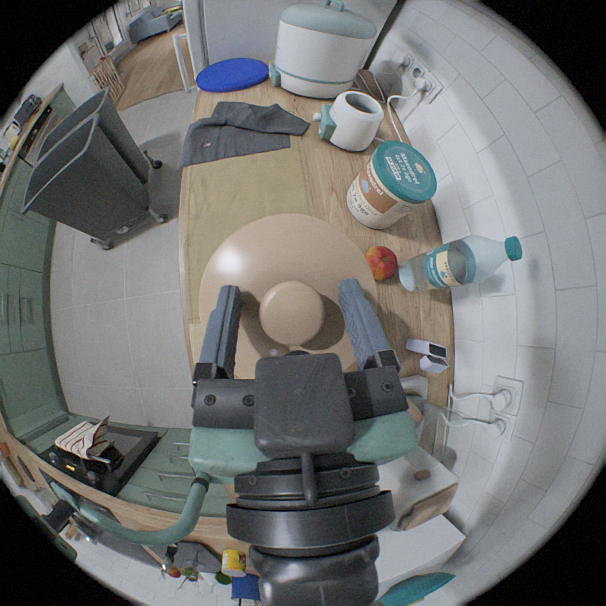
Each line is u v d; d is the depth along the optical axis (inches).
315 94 17.83
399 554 9.45
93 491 12.58
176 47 12.40
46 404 29.14
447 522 11.33
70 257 44.42
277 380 2.40
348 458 2.20
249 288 5.76
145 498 17.43
